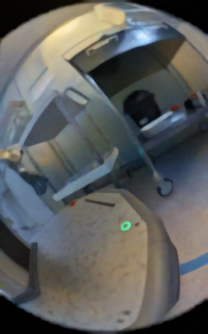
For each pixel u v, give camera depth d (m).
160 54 0.271
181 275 0.101
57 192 0.653
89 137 0.945
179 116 0.322
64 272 0.097
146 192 0.579
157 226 0.112
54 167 0.975
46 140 0.801
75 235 0.194
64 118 0.681
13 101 0.714
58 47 0.529
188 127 0.702
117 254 0.103
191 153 0.552
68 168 1.130
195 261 0.110
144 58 0.305
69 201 0.924
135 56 0.275
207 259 0.083
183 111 0.307
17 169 0.391
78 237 0.182
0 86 0.670
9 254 0.082
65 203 0.663
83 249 0.141
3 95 0.890
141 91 0.452
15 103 0.772
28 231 1.259
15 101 0.744
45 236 0.259
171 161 0.668
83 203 0.346
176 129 0.317
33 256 0.156
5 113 0.745
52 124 0.631
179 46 0.158
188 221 0.249
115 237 0.135
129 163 0.958
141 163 0.934
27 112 0.933
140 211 0.158
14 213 1.164
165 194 0.428
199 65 0.222
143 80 0.639
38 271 0.103
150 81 0.628
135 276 0.060
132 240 0.113
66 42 0.490
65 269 0.104
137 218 0.147
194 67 0.283
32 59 0.598
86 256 0.122
